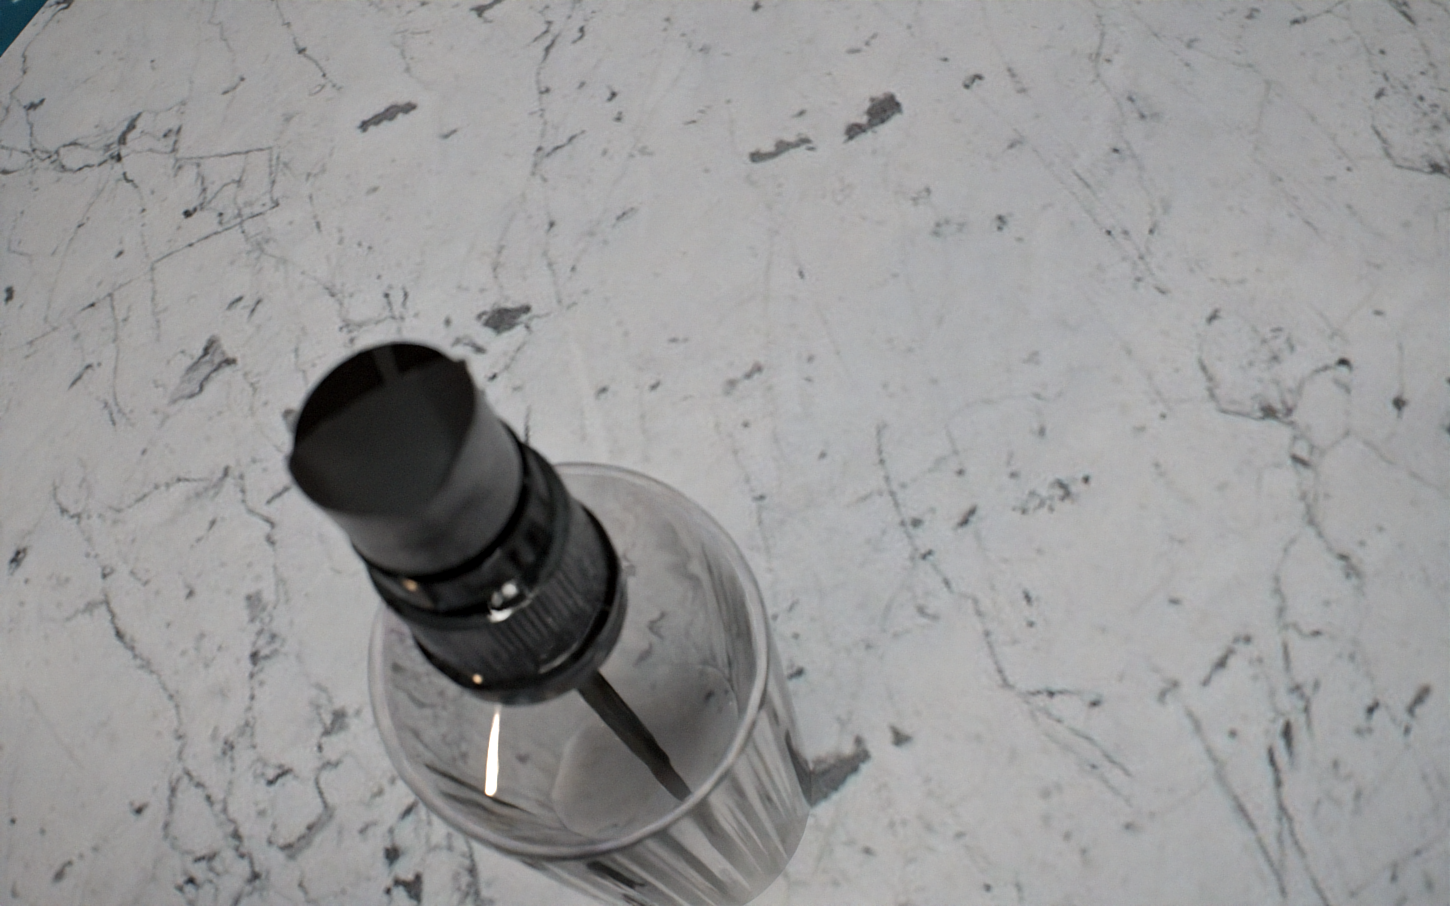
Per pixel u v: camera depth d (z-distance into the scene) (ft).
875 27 0.954
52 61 1.093
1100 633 0.712
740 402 0.816
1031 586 0.731
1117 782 0.671
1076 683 0.701
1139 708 0.688
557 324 0.864
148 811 0.739
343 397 0.295
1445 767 0.643
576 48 0.988
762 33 0.967
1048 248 0.838
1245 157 0.852
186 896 0.711
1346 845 0.634
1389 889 0.619
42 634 0.808
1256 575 0.713
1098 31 0.924
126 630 0.801
